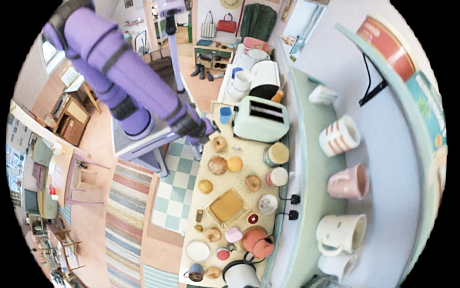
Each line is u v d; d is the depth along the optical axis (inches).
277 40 44.39
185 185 56.68
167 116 10.07
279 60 41.02
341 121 8.56
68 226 28.91
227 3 39.99
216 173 24.56
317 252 7.64
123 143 22.40
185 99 27.94
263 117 24.69
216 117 30.21
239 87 27.81
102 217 42.01
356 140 8.54
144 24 51.67
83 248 28.00
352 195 6.81
